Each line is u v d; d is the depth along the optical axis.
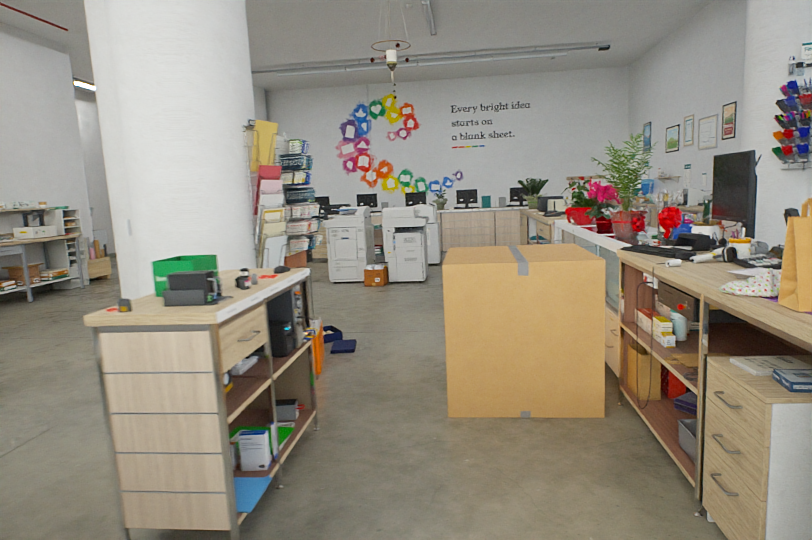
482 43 10.602
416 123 14.052
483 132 13.910
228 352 1.993
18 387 4.068
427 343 4.731
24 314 6.906
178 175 3.416
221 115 3.502
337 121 14.259
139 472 2.016
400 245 7.843
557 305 3.000
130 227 3.811
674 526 2.076
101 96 5.329
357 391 3.657
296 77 12.835
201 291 2.000
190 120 3.396
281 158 4.554
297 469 2.646
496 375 3.098
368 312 6.081
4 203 7.887
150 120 3.367
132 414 1.982
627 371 3.168
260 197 3.704
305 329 2.975
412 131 14.094
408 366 4.131
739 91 7.950
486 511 2.229
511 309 3.032
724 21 8.343
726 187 2.828
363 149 14.297
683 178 10.133
